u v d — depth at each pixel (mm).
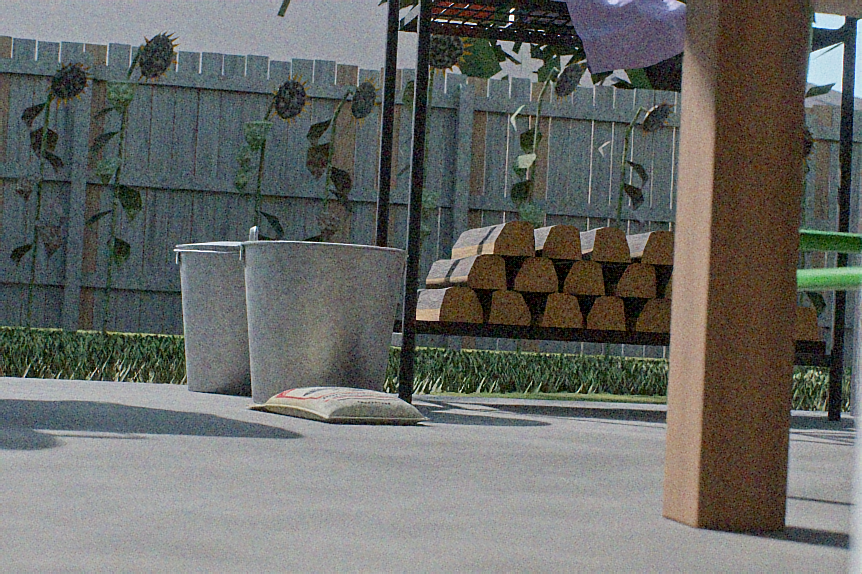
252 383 2650
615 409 3098
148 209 10267
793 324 1171
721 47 1162
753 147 1166
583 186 10907
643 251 2961
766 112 1169
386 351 2655
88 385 2970
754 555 1023
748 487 1161
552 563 942
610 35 2934
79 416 2063
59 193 10147
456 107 10680
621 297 3046
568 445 1989
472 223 10739
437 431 2137
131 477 1318
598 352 10912
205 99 10359
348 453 1688
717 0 1168
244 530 1021
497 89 10788
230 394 2893
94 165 10202
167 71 10267
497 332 2950
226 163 10383
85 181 10055
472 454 1762
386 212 3181
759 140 1167
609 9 2953
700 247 1174
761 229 1167
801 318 3037
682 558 992
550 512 1217
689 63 1215
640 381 4998
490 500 1283
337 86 10507
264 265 2591
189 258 2918
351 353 2585
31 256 10107
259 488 1284
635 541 1066
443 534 1052
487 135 10767
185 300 2944
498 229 2941
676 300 1214
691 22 1215
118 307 10215
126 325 10224
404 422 2241
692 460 1166
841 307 3065
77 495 1167
